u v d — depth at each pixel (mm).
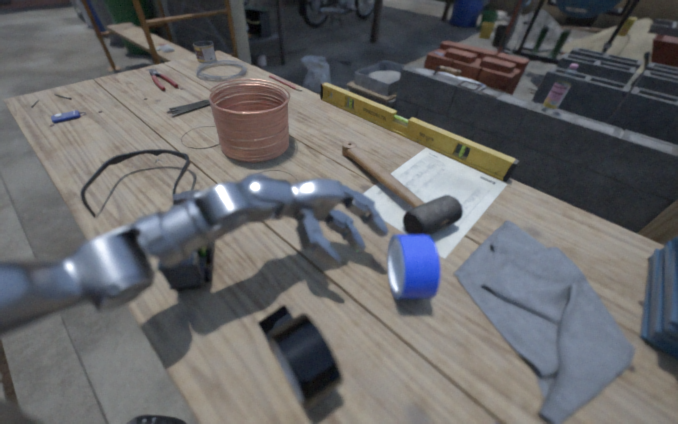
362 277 486
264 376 377
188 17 2347
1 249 1538
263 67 3532
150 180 648
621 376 389
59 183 632
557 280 480
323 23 4808
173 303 444
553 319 436
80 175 653
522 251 520
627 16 2834
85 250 302
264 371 381
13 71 3226
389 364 391
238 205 343
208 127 818
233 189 352
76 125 805
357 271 494
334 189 421
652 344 419
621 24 2884
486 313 445
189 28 3320
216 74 1095
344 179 670
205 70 1120
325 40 4408
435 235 557
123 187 629
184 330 416
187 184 642
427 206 530
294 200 403
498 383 379
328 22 5199
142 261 326
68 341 1219
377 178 641
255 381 373
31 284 257
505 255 521
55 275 283
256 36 3368
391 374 383
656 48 2728
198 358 390
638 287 488
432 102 1908
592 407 363
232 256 509
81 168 671
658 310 424
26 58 3519
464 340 417
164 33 3807
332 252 399
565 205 629
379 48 4202
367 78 2125
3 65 3341
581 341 414
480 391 372
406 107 2058
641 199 1420
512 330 427
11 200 1799
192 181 650
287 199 390
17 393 1083
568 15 2982
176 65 1149
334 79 3328
